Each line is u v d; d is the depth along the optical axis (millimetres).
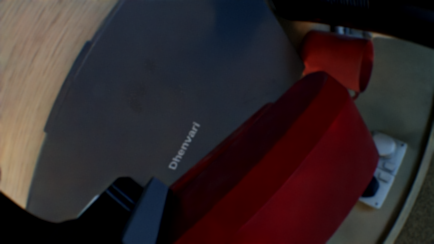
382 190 348
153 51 155
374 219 355
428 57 387
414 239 273
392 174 348
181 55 171
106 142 155
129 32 138
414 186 315
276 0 231
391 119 414
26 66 113
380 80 463
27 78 116
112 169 165
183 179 74
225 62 202
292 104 53
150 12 142
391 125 409
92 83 134
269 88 255
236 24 194
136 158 176
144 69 156
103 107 145
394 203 342
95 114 142
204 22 173
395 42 465
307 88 54
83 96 132
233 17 189
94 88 136
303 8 215
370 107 458
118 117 155
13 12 89
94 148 149
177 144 199
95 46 126
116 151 162
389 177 344
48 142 123
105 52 132
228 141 73
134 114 163
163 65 165
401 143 357
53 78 131
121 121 158
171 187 76
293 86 63
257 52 223
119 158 166
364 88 295
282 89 273
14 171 124
